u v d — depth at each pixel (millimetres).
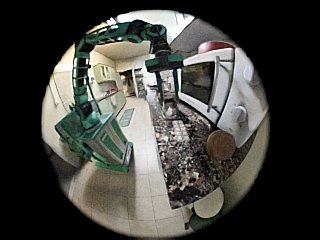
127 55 2218
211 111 179
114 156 539
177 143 158
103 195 414
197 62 158
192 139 161
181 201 57
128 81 4946
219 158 76
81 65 121
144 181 672
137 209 354
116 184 599
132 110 2486
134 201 440
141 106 2731
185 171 100
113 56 1821
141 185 625
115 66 2681
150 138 1294
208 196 197
